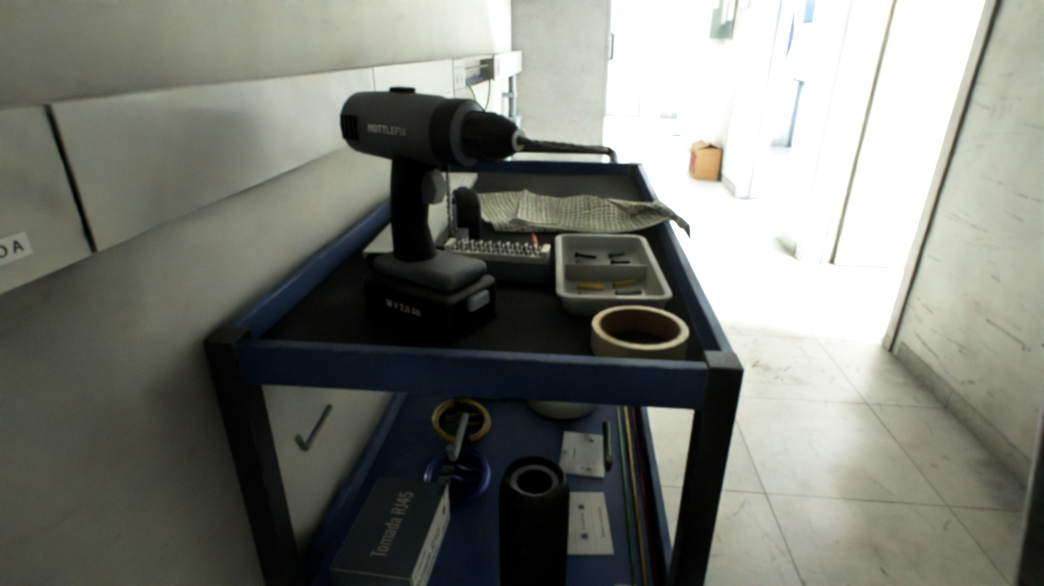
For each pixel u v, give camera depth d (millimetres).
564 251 751
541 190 1096
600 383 460
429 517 704
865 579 1242
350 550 657
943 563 1282
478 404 1012
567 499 601
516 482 610
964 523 1390
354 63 810
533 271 666
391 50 963
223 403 505
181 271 471
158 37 435
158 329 448
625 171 1225
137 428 431
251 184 482
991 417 1641
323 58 712
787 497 1466
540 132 2679
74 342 373
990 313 1663
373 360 472
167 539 469
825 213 2938
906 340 2072
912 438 1689
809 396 1888
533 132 2682
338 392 803
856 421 1764
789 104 6419
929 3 2483
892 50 2572
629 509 800
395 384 480
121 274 409
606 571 706
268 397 616
